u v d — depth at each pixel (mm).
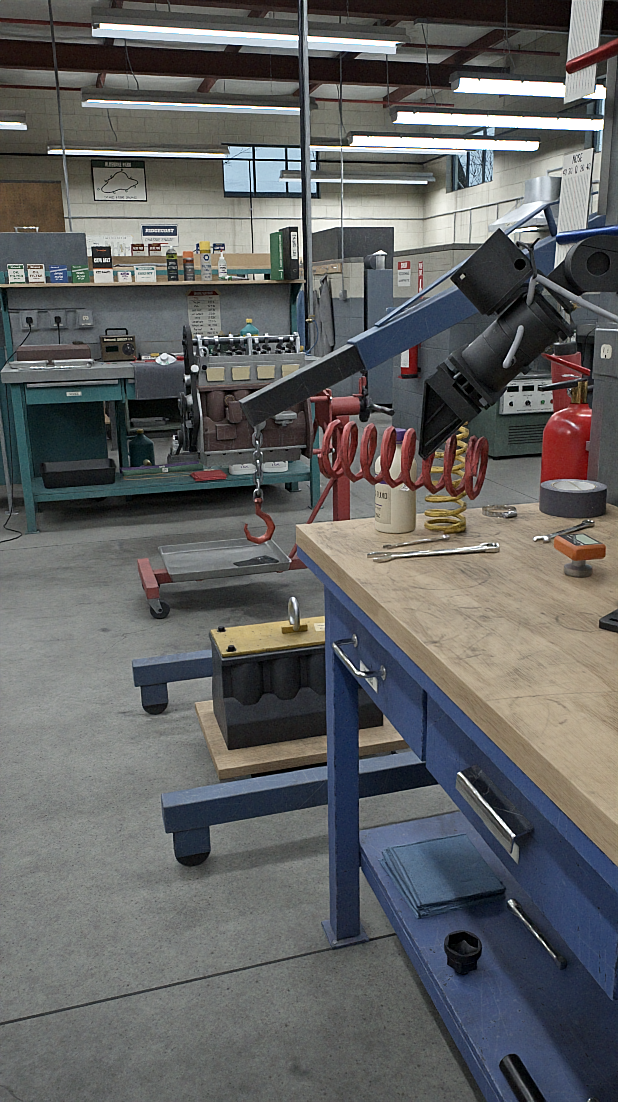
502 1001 1330
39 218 7637
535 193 10649
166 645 3286
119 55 10360
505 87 7508
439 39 10676
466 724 941
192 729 2644
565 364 1856
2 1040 1546
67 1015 1598
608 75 1623
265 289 5470
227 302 5426
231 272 5374
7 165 12752
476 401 1038
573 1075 1202
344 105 13846
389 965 1702
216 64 10680
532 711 866
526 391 6595
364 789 2062
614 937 755
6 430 5322
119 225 13398
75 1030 1565
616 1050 1240
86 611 3659
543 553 1384
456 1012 1311
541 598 1182
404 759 2102
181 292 5332
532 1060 1227
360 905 1870
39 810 2240
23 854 2064
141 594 3855
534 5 8876
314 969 1695
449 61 11645
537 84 7571
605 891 761
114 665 3116
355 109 13910
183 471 5409
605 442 1726
